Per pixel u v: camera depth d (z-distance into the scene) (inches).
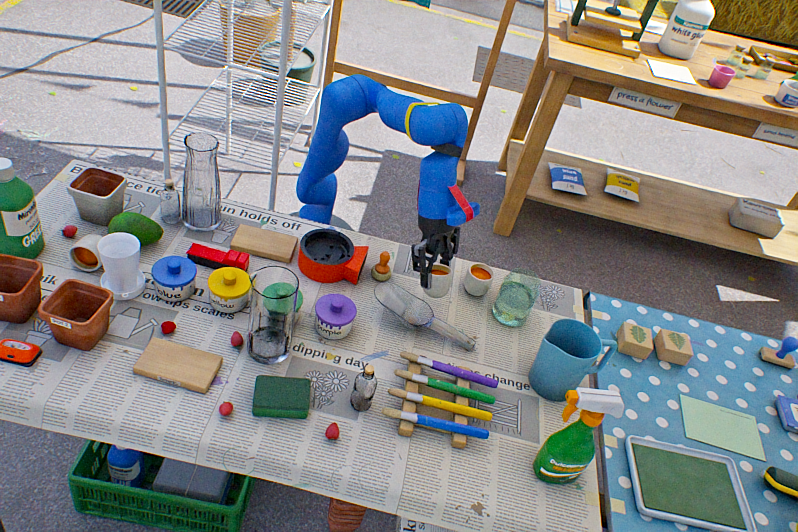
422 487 43.17
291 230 58.96
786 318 109.70
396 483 43.01
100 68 123.94
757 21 160.76
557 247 111.79
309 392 45.26
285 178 110.94
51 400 42.64
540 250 110.29
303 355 49.05
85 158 104.45
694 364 56.59
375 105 55.03
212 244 55.70
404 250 60.01
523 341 54.58
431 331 53.36
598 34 95.24
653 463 47.75
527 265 106.74
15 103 111.07
